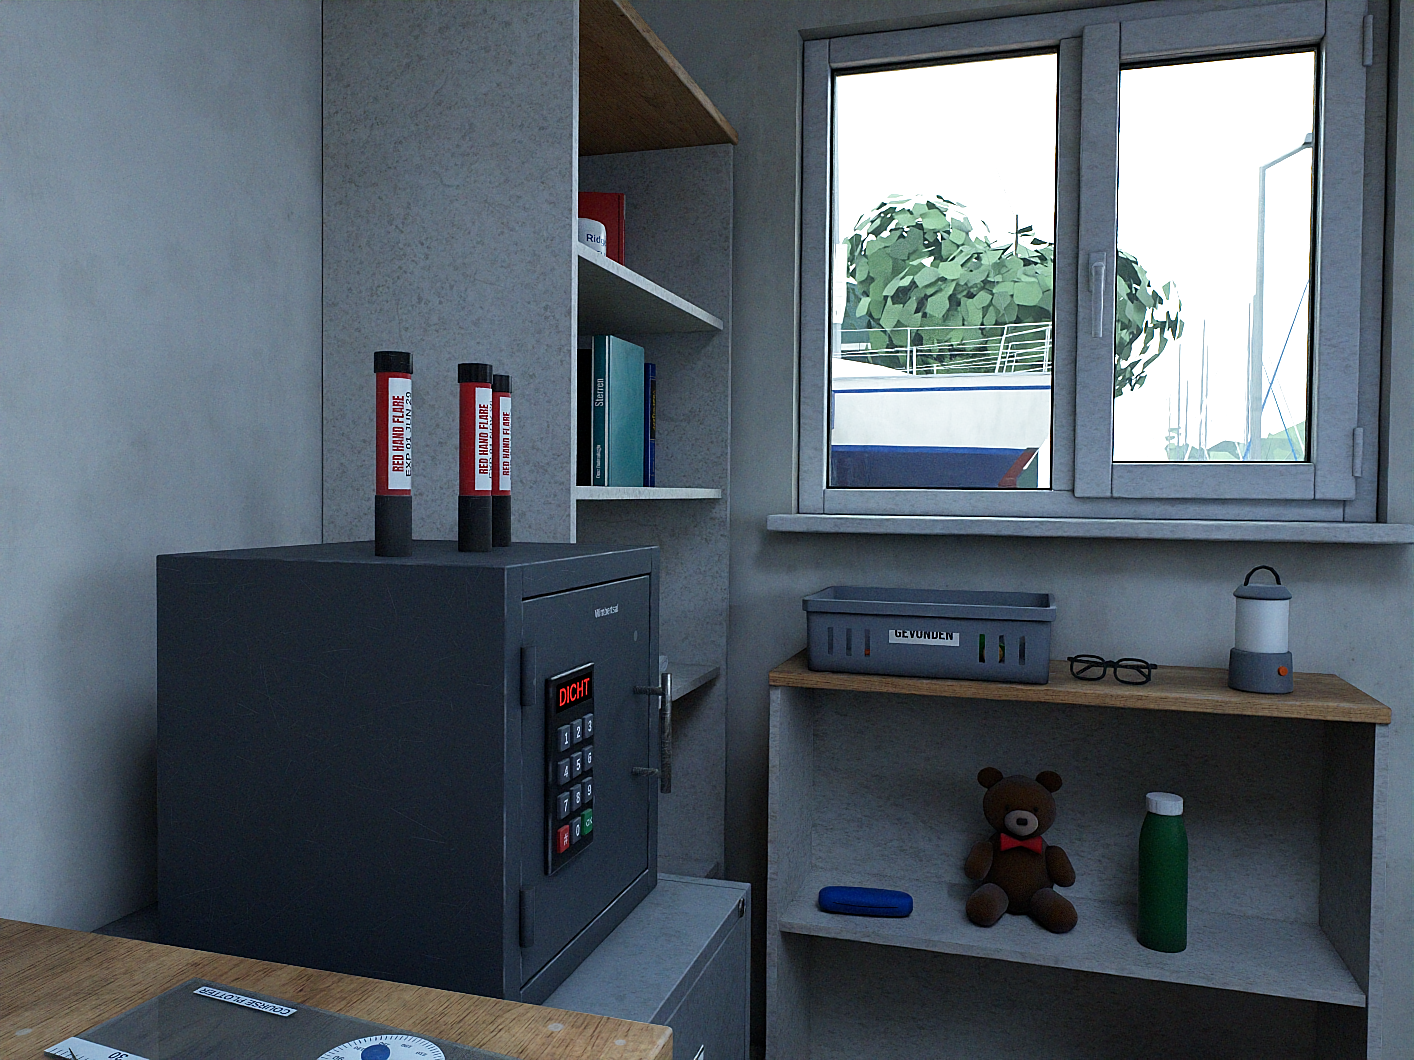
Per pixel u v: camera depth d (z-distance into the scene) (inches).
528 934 36.22
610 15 58.92
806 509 82.51
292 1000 30.86
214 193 50.15
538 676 37.47
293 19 55.22
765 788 82.12
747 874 82.69
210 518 50.25
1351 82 70.39
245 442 52.38
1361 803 62.15
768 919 70.36
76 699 43.38
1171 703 62.56
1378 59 70.67
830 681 68.40
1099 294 73.32
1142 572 73.94
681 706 82.37
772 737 70.00
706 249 80.97
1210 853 72.72
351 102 56.92
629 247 82.77
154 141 46.72
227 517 51.30
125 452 45.51
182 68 48.17
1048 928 69.68
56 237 42.15
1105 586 74.66
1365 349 71.26
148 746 46.95
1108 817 74.57
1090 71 75.04
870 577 79.42
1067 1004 75.64
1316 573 70.82
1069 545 75.29
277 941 37.92
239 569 38.04
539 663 37.53
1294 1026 71.45
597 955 42.24
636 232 82.58
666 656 81.40
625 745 45.58
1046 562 75.77
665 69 66.39
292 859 37.66
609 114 74.41
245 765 38.15
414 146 55.88
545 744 37.99
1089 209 75.26
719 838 81.72
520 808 36.23
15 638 40.74
